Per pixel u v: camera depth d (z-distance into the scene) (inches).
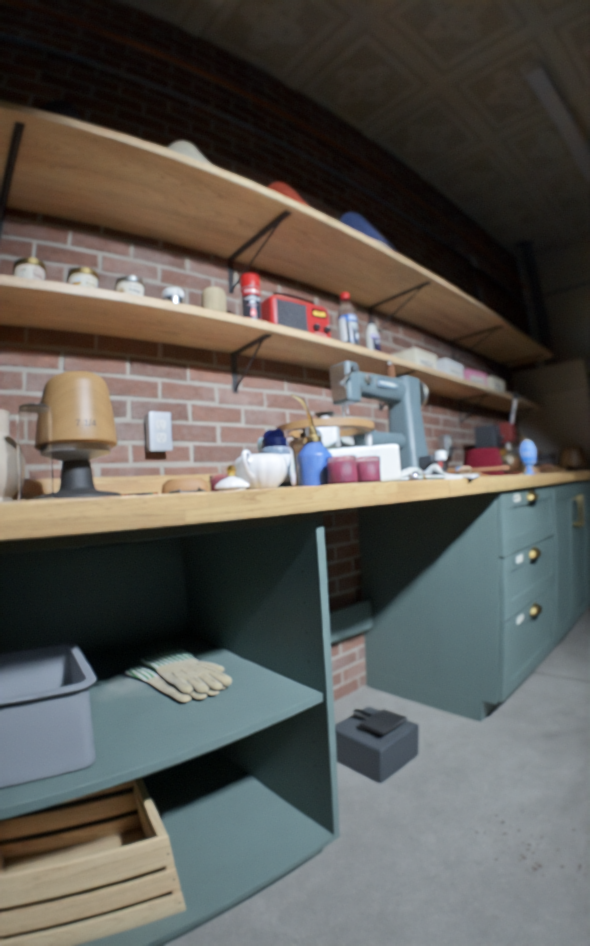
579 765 39.24
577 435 109.76
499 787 39.05
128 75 46.21
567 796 34.76
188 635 48.69
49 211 40.70
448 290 70.87
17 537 17.74
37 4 36.80
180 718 28.55
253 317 49.65
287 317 55.18
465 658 56.11
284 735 36.15
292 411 63.91
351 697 67.07
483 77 64.40
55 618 40.16
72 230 43.29
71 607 41.38
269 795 37.57
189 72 54.05
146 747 24.44
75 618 41.53
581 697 54.36
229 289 57.53
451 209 109.25
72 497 26.92
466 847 31.23
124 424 47.23
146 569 47.26
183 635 48.73
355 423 43.34
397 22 53.24
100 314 40.44
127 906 22.56
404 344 84.62
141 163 36.18
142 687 33.97
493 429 85.24
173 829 32.28
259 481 30.75
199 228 49.37
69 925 18.95
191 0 47.32
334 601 66.87
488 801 37.15
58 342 42.50
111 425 29.44
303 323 56.70
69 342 43.32
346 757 47.44
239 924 24.94
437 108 74.72
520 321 135.16
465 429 98.99
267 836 31.52
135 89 48.05
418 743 48.06
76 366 43.77
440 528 59.37
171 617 48.73
